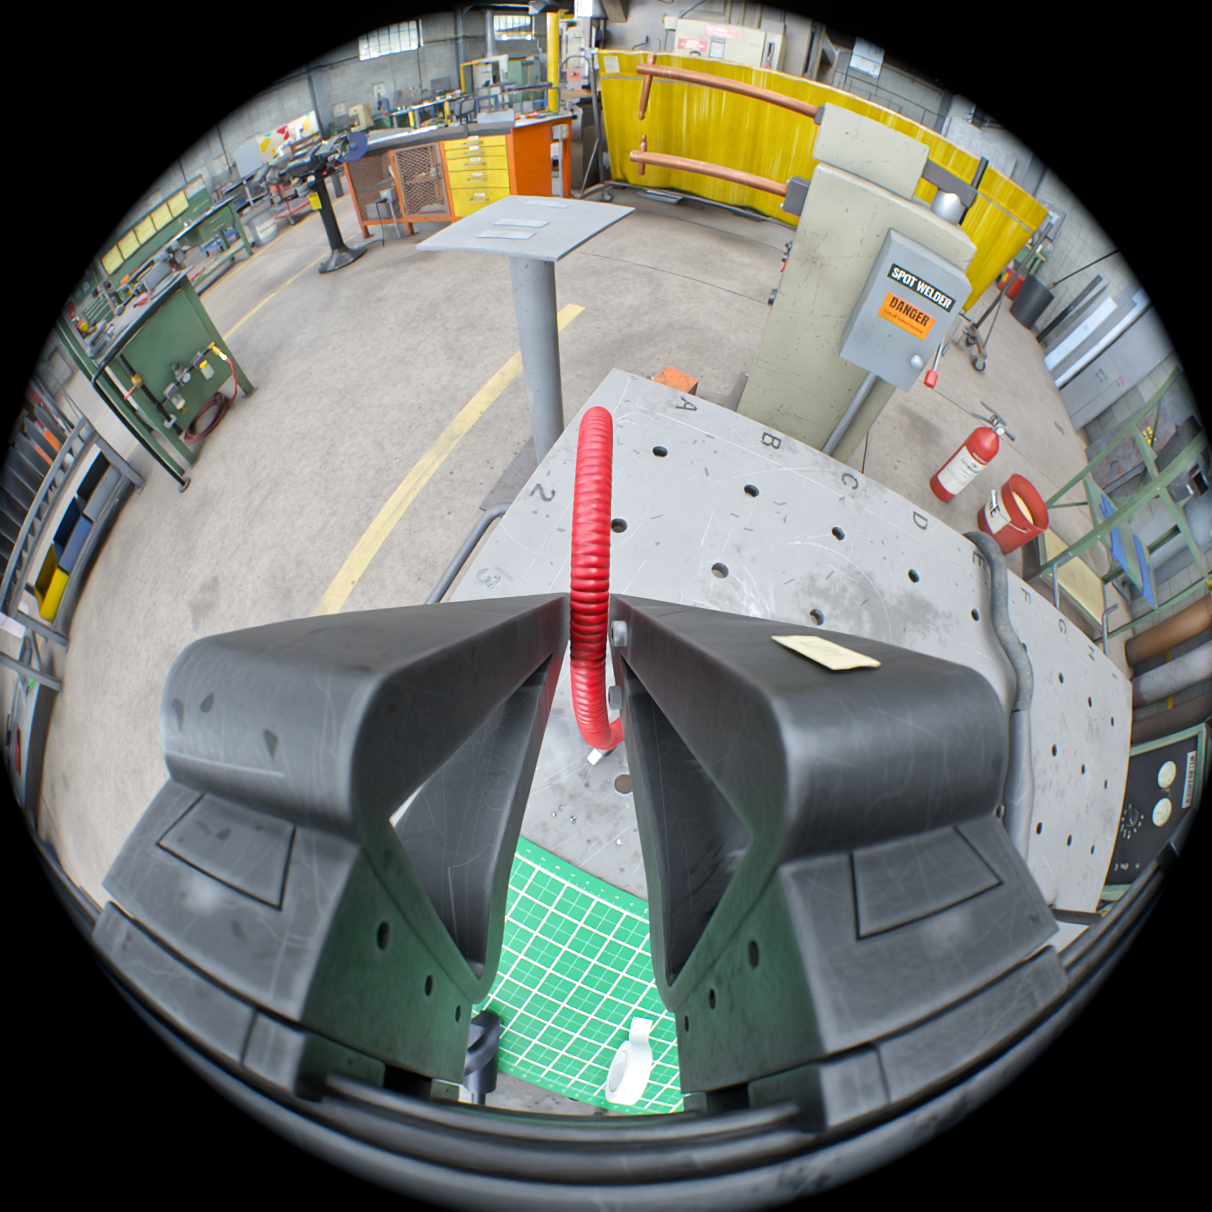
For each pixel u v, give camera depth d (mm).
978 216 1147
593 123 2028
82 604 1212
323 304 1954
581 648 89
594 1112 212
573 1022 253
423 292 1921
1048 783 320
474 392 1604
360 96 4245
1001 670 370
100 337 795
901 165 476
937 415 1724
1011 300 2913
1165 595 1064
